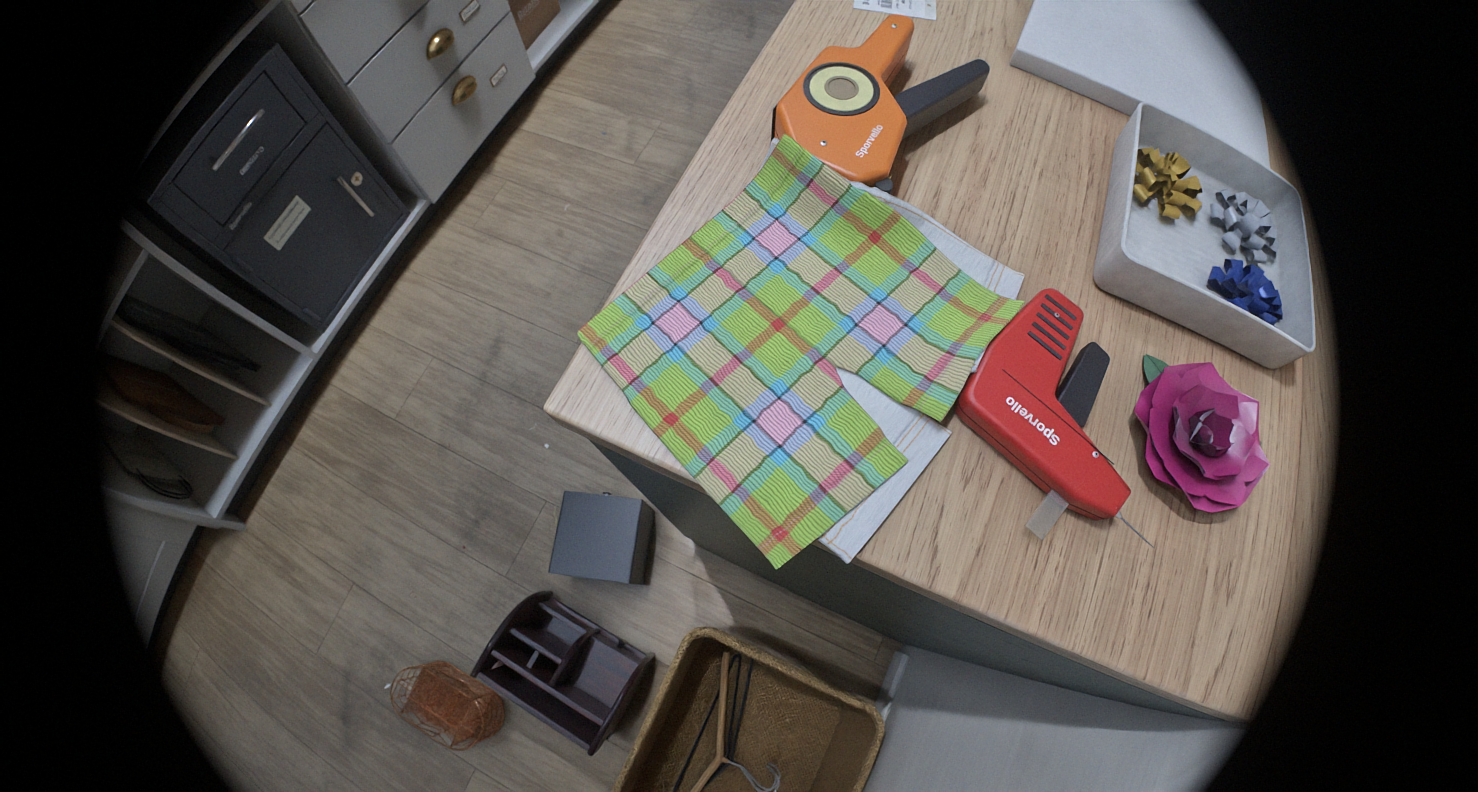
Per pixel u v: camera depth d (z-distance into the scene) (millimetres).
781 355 357
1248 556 305
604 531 1057
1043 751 508
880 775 892
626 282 390
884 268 376
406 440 1310
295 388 1261
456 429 1315
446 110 1335
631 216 1505
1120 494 299
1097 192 403
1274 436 330
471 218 1530
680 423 344
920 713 860
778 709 1078
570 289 1434
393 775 1053
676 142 1590
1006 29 471
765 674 1102
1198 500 303
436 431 1315
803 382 350
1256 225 356
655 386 354
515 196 1549
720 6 1804
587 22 1787
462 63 1313
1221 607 296
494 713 1096
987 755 607
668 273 382
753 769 1041
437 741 985
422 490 1266
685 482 361
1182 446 310
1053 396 322
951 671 822
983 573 313
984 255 380
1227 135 400
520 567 1198
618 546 1046
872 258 379
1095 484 302
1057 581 309
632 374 357
